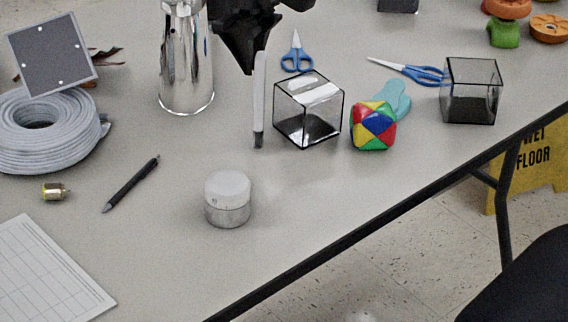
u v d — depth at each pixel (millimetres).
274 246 1122
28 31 1207
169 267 1086
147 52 1485
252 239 1131
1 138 1194
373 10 1632
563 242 1594
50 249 1097
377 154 1283
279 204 1187
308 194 1206
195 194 1197
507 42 1532
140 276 1072
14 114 1249
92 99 1267
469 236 2241
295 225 1155
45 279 1056
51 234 1125
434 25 1595
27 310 1017
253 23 1151
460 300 2064
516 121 1363
